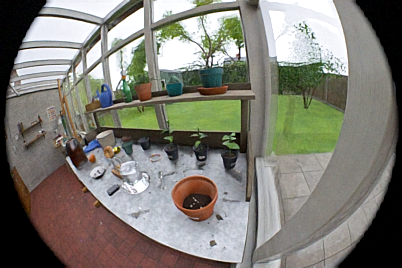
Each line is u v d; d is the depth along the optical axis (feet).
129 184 1.383
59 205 2.216
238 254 0.587
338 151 0.203
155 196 1.335
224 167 1.773
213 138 2.232
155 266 1.559
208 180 1.135
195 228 0.915
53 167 4.605
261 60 1.696
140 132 2.799
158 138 2.668
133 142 2.894
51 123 4.911
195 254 0.638
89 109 2.725
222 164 1.846
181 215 1.074
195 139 2.362
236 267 0.638
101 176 1.625
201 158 1.938
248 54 1.725
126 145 2.439
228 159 1.618
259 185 1.688
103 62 2.705
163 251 2.124
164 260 1.818
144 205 1.184
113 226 2.628
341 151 0.188
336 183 0.178
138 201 1.235
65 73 4.049
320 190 0.253
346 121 0.173
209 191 1.145
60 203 2.375
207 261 1.832
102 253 1.346
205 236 0.820
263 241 0.823
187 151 2.315
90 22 1.708
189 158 2.096
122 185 1.484
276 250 0.362
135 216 1.011
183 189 1.149
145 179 1.637
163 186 1.507
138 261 1.592
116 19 2.336
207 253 0.642
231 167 1.708
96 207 3.174
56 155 5.208
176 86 1.784
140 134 2.828
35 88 2.646
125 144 2.421
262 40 1.544
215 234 0.830
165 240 0.773
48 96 4.345
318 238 0.184
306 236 0.203
